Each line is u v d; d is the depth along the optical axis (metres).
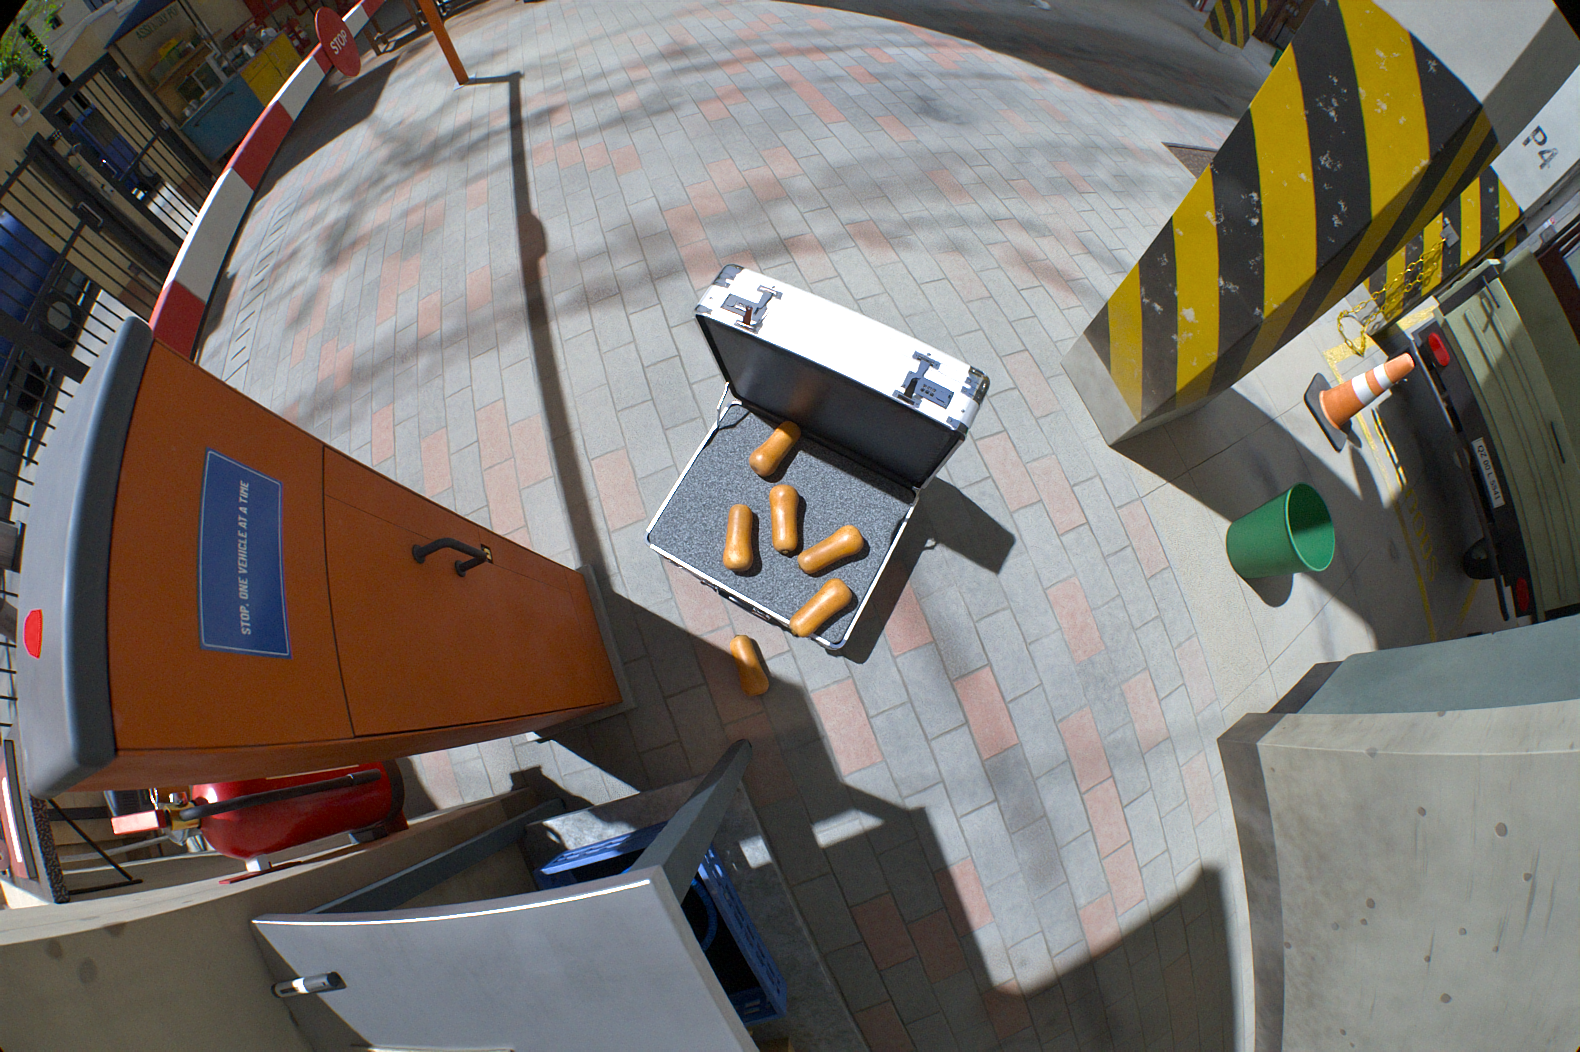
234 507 0.246
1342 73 0.218
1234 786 0.952
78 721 0.075
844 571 1.001
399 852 0.541
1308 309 0.630
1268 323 0.635
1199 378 0.847
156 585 0.159
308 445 0.352
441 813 0.861
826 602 0.938
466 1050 0.229
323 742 0.275
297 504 0.324
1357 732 0.600
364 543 0.412
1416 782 0.399
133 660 0.128
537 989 0.252
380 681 0.373
